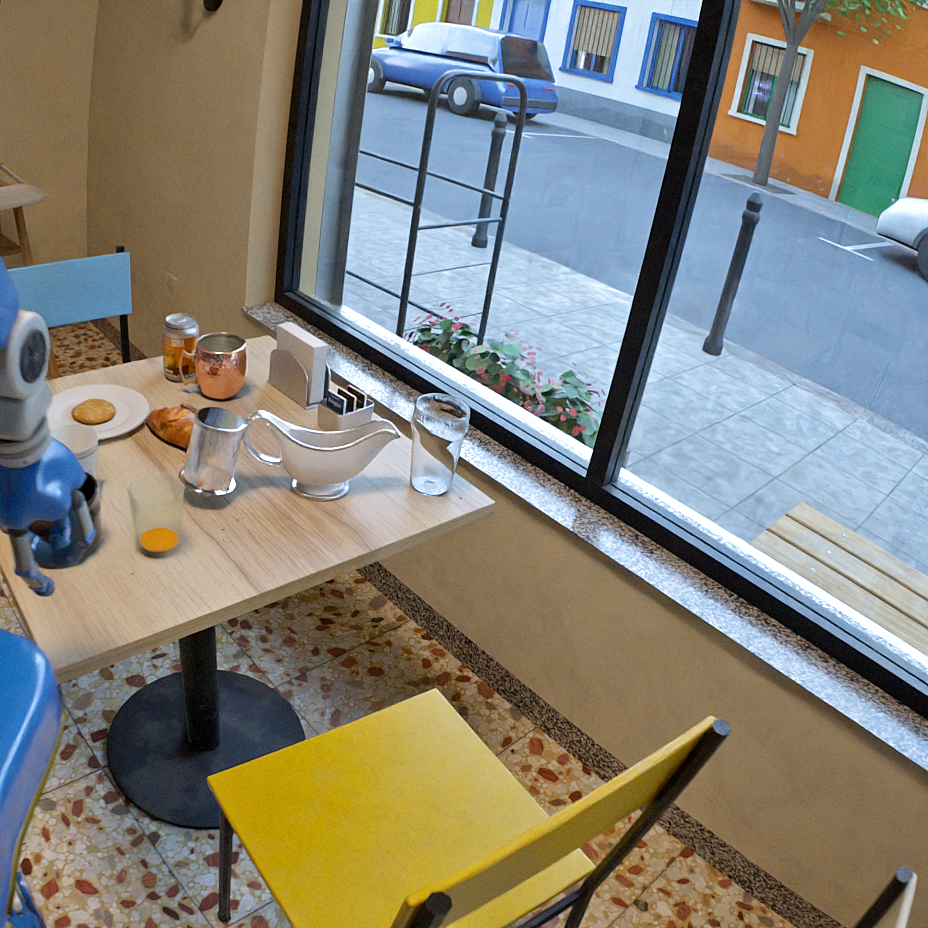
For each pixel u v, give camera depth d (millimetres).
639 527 1565
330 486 1172
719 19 1147
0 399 572
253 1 1872
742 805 1411
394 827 1014
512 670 1809
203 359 1320
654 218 1357
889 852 1177
